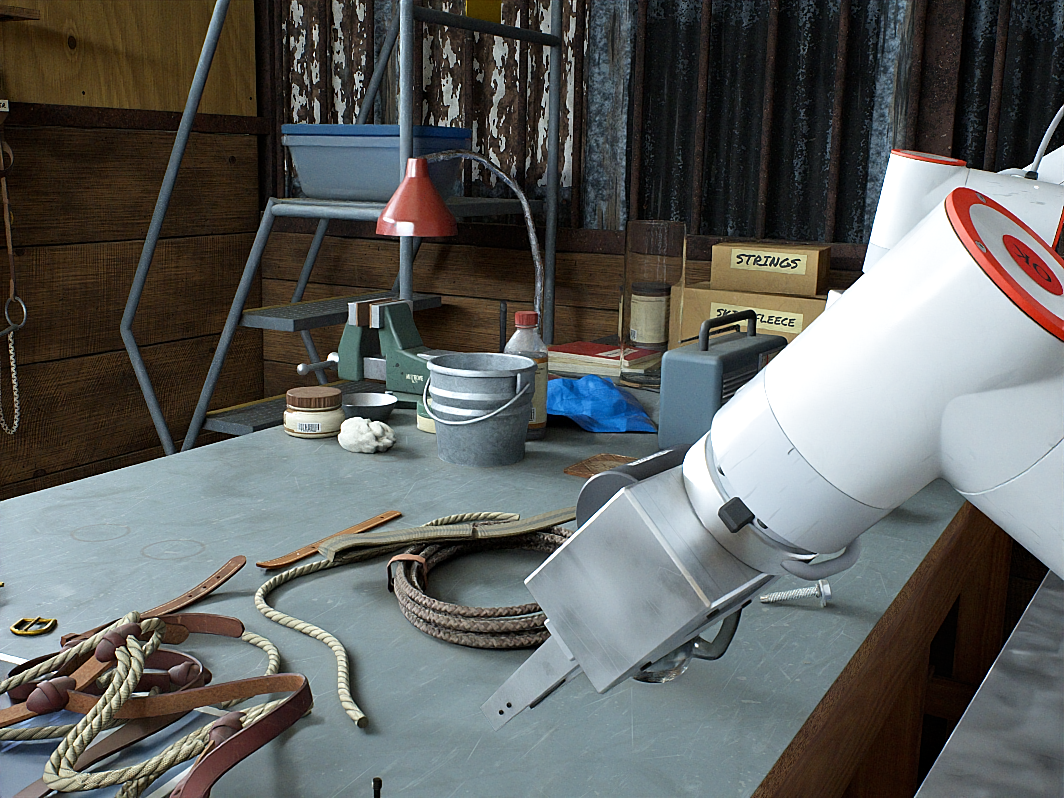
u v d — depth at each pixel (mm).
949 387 415
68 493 1429
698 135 2727
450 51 3101
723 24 2727
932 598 1472
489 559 1230
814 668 982
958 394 416
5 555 1207
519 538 1234
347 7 3258
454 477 1541
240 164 3334
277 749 828
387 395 1912
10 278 2728
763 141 2655
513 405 1585
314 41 3315
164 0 3024
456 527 1211
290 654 985
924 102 2501
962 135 2505
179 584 1138
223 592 1120
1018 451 419
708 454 496
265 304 3471
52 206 2801
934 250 413
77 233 2873
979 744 824
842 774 1123
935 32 2467
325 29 3228
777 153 2712
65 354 2887
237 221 3351
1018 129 2443
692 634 531
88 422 2973
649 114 2843
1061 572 451
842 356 437
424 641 1018
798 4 2635
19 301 2639
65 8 2768
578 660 504
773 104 2642
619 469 521
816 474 451
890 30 2548
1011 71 2429
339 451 1661
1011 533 453
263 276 3457
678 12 2768
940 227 415
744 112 2729
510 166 3067
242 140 3330
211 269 3282
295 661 972
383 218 1927
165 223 3115
